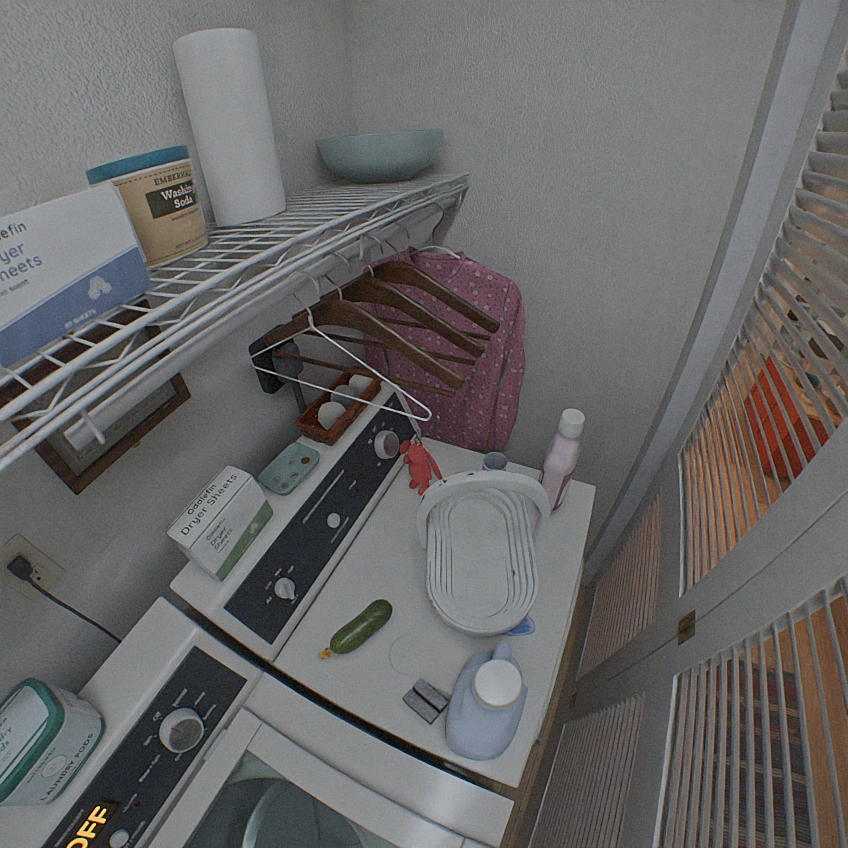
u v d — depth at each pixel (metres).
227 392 0.760
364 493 0.864
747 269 0.636
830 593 0.277
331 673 0.617
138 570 0.622
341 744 0.523
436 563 0.697
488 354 0.999
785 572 0.343
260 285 0.395
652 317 0.872
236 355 0.758
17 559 0.400
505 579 0.706
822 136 0.385
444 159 0.845
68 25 0.295
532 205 0.835
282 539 0.672
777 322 2.798
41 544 0.443
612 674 0.808
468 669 0.452
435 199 0.721
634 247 0.790
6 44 0.254
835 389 0.334
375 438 0.903
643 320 0.888
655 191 0.693
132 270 0.312
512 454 1.392
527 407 1.230
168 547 0.686
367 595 0.738
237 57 0.387
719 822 0.277
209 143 0.447
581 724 0.869
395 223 0.692
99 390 0.258
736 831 0.257
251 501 0.622
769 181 0.523
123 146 0.417
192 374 0.665
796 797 0.838
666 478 0.942
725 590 0.465
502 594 0.683
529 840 0.783
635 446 1.132
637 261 0.807
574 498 0.896
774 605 0.342
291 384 0.869
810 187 0.440
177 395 0.627
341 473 0.809
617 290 0.873
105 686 0.432
